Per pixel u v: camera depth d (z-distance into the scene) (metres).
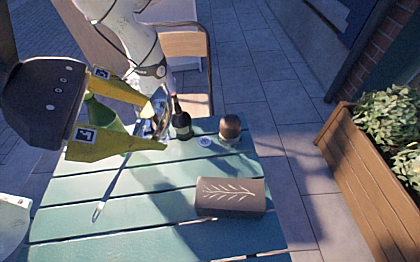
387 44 1.160
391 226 0.835
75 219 0.457
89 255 0.409
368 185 0.944
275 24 2.694
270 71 2.005
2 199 0.425
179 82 1.964
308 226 1.074
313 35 1.896
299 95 1.752
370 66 1.291
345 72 1.409
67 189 0.506
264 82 1.895
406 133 0.842
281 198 1.178
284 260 0.386
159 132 0.235
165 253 0.404
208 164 0.532
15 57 0.170
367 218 0.965
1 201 0.420
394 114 0.835
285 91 1.796
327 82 1.727
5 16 0.146
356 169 1.016
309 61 2.003
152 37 0.553
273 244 0.405
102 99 1.855
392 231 0.832
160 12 1.561
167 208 0.462
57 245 0.424
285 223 1.089
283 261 0.385
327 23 1.703
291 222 1.091
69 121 0.187
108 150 0.189
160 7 1.534
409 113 0.819
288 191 1.203
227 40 2.472
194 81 1.962
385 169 0.844
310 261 0.973
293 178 1.255
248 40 2.444
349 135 1.049
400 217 0.791
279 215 1.117
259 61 2.132
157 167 0.534
